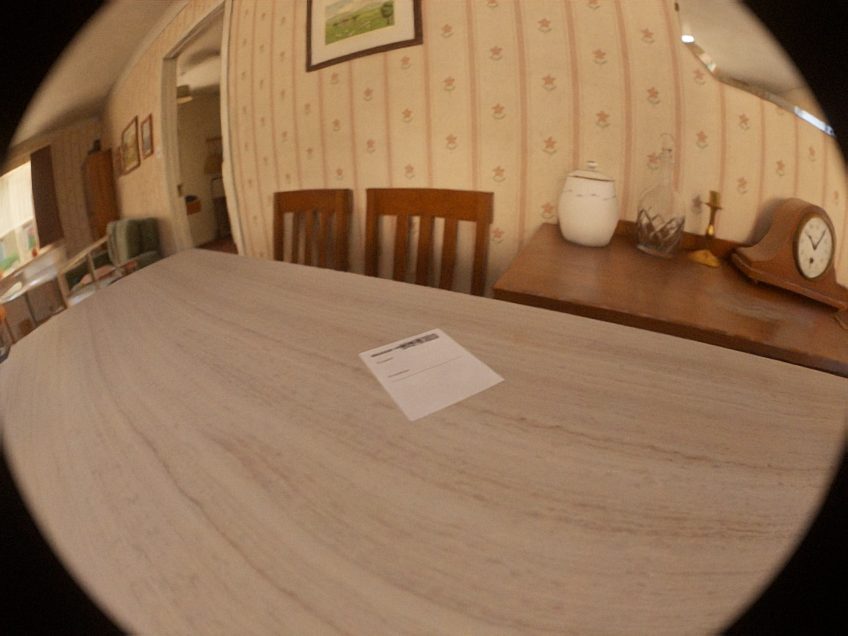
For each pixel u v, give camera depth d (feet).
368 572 0.382
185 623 0.221
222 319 1.109
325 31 2.640
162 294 1.368
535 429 0.641
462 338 0.966
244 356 0.899
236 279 1.474
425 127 2.799
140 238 6.192
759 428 0.486
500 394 0.746
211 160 13.024
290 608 0.307
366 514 0.481
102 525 0.318
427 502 0.504
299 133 3.435
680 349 0.836
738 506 0.341
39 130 4.180
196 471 0.519
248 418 0.675
